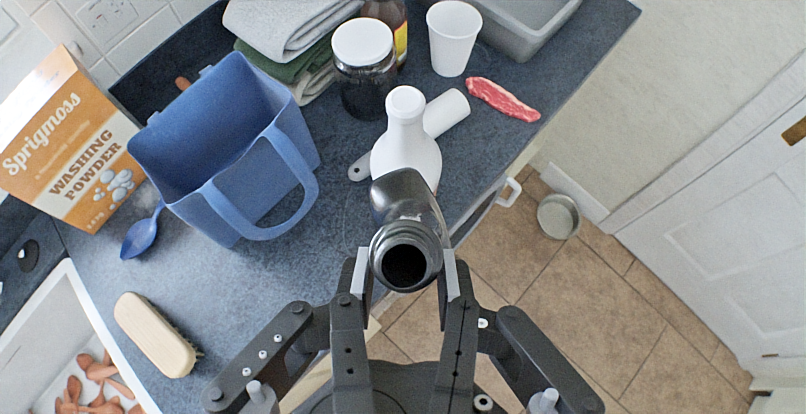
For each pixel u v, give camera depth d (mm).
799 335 916
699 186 976
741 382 1248
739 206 894
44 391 696
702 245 1114
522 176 1607
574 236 1511
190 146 522
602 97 1064
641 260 1451
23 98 394
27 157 406
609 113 1086
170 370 471
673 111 891
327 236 588
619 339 1358
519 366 148
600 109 1104
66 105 419
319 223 595
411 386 121
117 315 498
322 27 568
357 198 608
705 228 1058
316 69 623
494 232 1526
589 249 1490
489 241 1514
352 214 599
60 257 590
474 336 133
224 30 721
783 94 589
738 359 1282
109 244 589
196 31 670
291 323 144
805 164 639
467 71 690
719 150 827
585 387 115
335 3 566
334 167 627
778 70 578
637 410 1255
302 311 150
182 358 478
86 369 696
